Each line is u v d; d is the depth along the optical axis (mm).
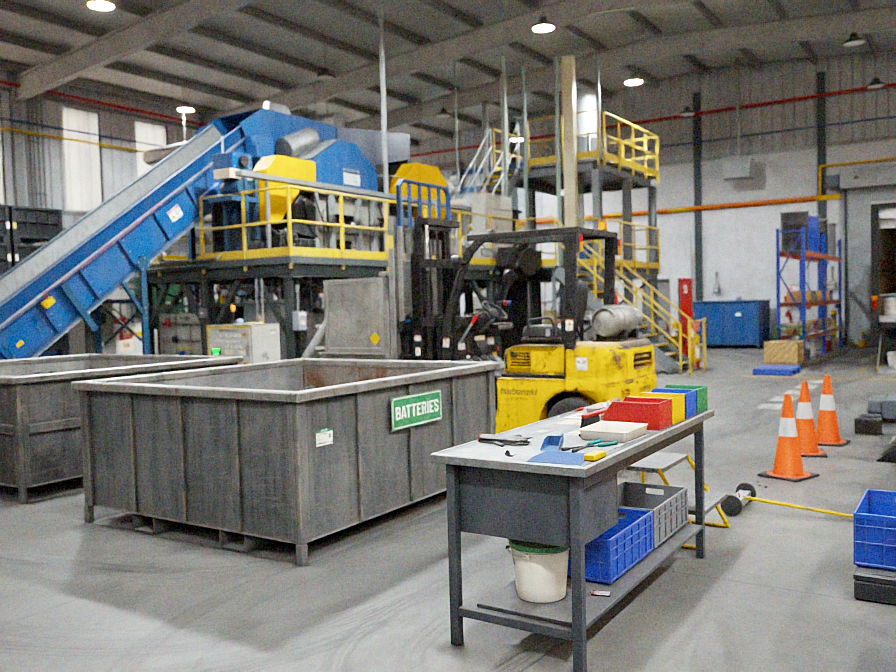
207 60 20815
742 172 23942
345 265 13351
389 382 5554
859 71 23038
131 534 5709
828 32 19172
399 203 9027
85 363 9984
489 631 3857
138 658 3665
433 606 4195
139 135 23438
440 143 30752
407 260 9410
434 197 16826
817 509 5645
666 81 26007
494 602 3683
